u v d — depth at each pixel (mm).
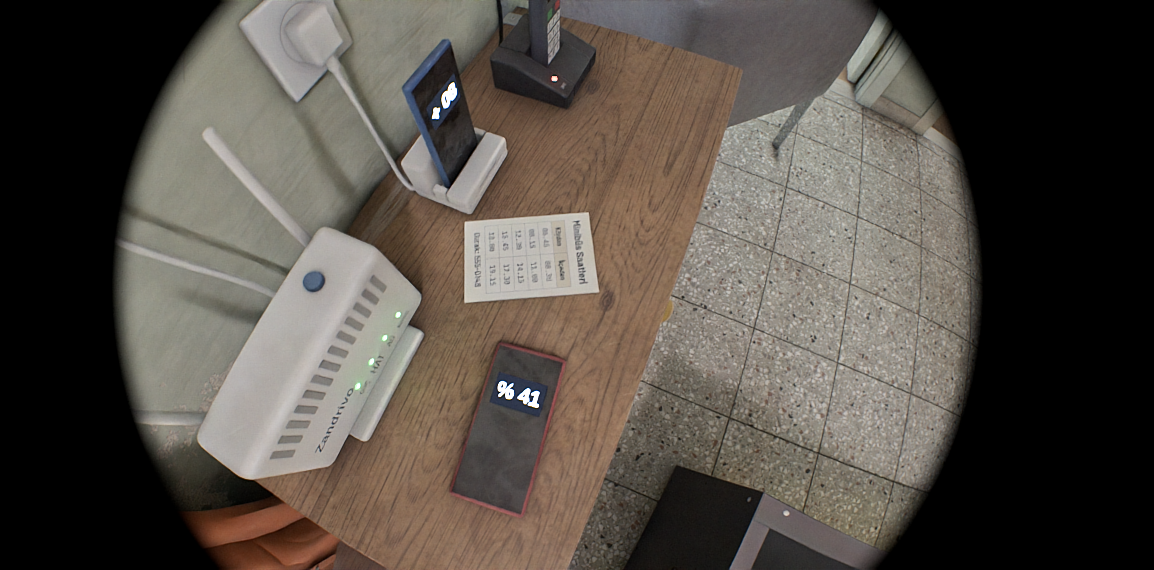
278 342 251
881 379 1102
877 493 981
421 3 397
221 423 231
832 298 1203
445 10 439
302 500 334
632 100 498
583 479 340
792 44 825
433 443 353
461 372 376
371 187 455
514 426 348
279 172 324
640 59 527
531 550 319
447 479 342
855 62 1510
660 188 448
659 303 398
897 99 1399
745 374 1125
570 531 324
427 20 419
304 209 370
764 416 1080
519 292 403
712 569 580
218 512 297
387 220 440
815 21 778
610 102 497
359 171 425
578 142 474
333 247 276
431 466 346
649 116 488
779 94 1015
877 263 1245
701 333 1173
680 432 1072
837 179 1371
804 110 1221
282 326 255
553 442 352
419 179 408
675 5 709
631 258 416
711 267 1250
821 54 903
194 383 309
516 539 323
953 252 1255
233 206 293
